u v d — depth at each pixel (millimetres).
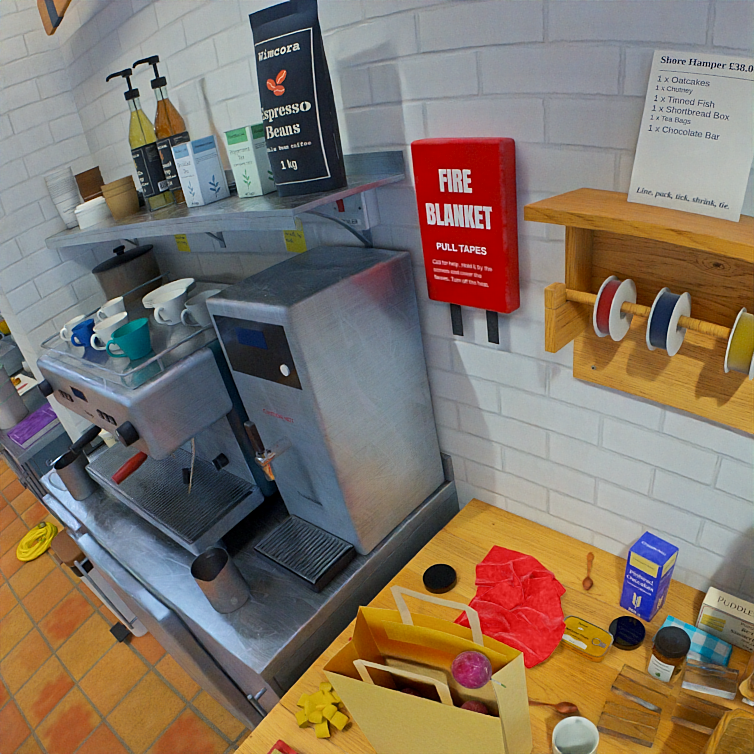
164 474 1198
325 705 929
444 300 889
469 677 624
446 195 730
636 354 808
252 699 1022
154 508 1115
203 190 774
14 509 2734
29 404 1805
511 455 1150
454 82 612
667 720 943
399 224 855
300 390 832
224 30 645
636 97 535
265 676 978
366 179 747
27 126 846
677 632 943
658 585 988
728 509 950
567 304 723
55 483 1387
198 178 751
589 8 463
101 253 1279
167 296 977
